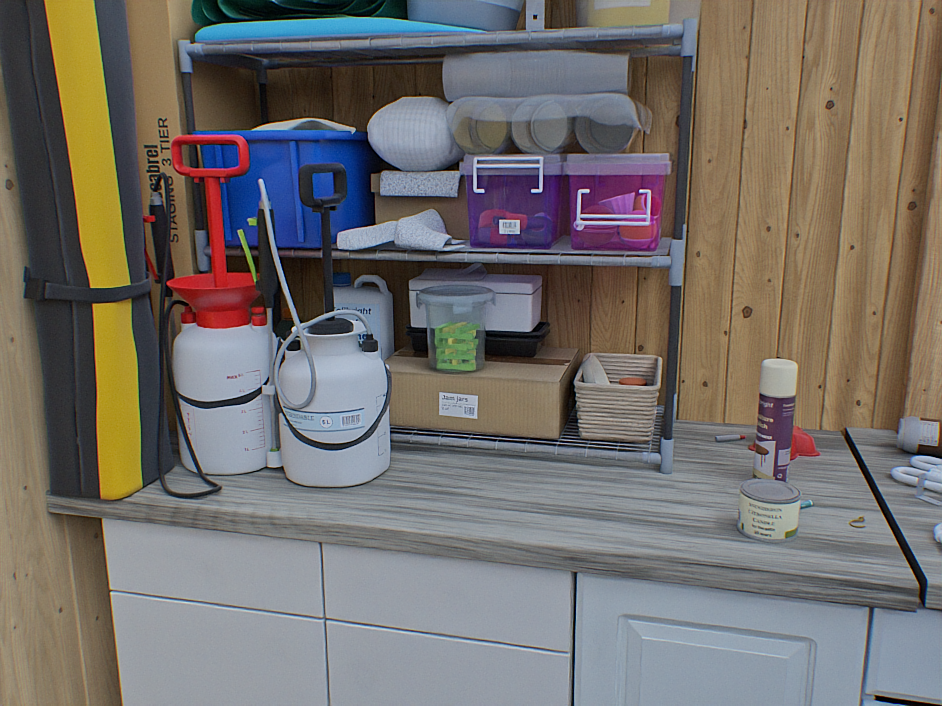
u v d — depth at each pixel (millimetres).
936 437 1590
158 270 1606
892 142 1648
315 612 1459
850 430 1769
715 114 1715
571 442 1739
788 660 1267
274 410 1565
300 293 2040
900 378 1745
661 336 1847
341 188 1528
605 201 1574
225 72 1806
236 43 1621
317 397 1464
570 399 1765
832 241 1716
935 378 1684
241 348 1531
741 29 1668
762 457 1490
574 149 1800
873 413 1776
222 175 1513
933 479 1483
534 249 1590
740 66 1683
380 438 1537
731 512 1403
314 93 1915
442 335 1682
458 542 1333
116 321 1433
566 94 1778
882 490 1463
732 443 1727
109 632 1718
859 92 1642
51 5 1291
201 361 1519
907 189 1661
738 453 1671
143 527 1508
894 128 1642
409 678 1442
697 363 1841
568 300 1879
